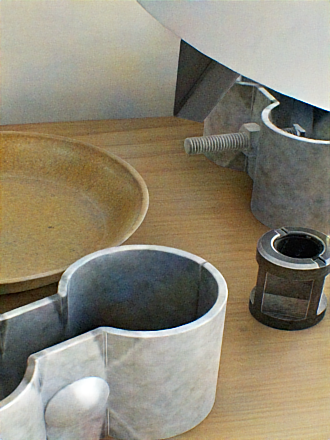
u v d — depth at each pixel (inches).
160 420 11.33
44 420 10.53
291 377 12.86
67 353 10.10
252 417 12.08
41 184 17.50
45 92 20.13
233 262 15.55
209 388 11.63
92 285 11.97
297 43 3.44
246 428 11.88
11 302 14.28
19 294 14.48
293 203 15.96
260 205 16.59
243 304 14.46
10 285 13.41
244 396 12.47
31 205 16.78
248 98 17.45
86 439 11.36
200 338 10.65
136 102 20.73
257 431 11.83
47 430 10.70
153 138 19.87
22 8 18.66
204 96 4.70
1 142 17.85
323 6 3.21
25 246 15.52
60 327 11.17
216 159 18.77
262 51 3.58
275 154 15.63
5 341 10.66
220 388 12.61
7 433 9.33
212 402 12.10
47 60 19.60
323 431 11.84
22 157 17.83
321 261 13.15
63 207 16.74
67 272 11.35
